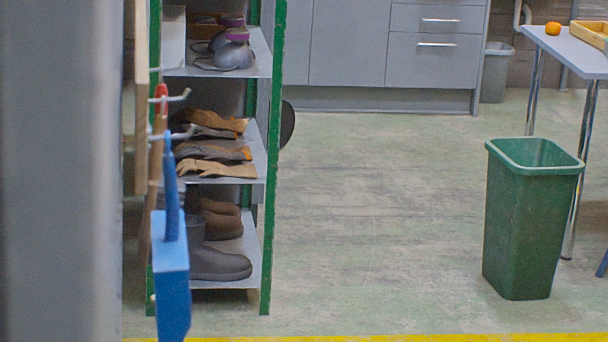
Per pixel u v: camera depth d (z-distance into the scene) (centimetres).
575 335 367.4
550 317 378.4
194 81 409.5
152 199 183.0
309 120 563.3
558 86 646.4
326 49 561.4
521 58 637.1
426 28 564.4
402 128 560.2
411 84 574.1
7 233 48.7
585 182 503.2
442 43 568.4
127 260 400.1
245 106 415.5
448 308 380.1
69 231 49.1
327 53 562.3
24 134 47.3
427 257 417.8
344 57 564.2
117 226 140.2
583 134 405.4
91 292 51.1
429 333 362.9
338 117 570.7
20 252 49.1
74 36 46.1
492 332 366.1
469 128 566.6
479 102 608.9
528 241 379.1
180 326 161.8
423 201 470.1
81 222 49.0
